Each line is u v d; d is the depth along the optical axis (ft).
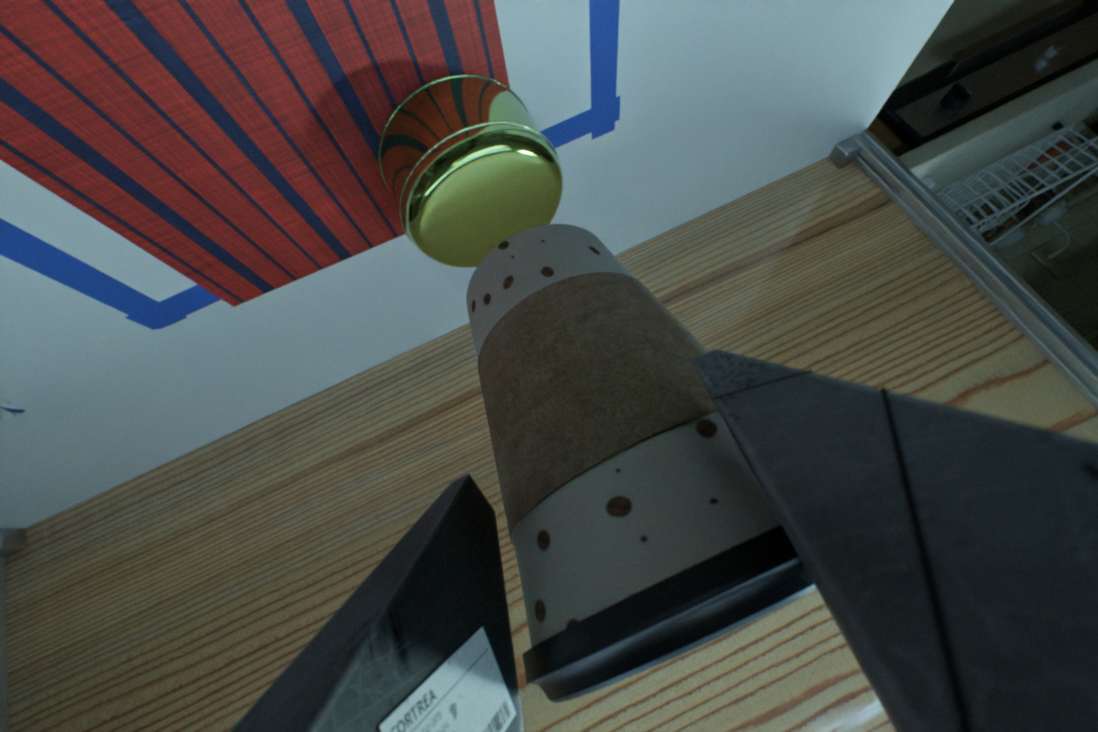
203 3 0.803
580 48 1.211
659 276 2.189
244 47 0.882
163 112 0.913
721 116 1.707
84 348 1.315
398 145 1.109
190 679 1.720
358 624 0.211
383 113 1.115
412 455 1.964
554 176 1.212
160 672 1.735
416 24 0.981
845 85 1.895
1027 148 3.115
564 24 1.135
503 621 0.281
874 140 2.265
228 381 1.734
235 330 1.523
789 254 2.183
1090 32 2.954
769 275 2.151
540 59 1.186
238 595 1.813
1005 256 4.599
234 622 1.779
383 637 0.202
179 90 0.894
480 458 1.939
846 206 2.256
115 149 0.929
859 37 1.677
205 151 1.008
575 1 1.099
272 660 1.724
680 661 1.635
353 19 0.923
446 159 1.032
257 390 1.867
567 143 1.477
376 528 1.867
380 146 1.178
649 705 1.596
